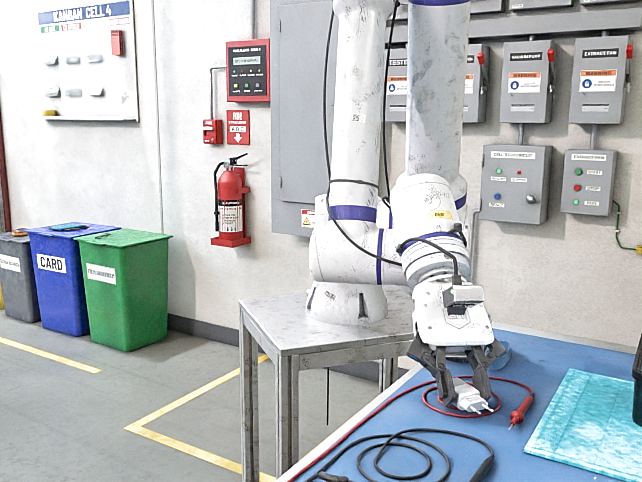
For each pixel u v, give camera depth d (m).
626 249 2.372
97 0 3.680
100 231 3.662
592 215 2.417
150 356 3.368
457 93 1.223
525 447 0.720
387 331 1.376
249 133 3.237
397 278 1.052
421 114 1.244
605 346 1.061
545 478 0.666
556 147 2.447
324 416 2.704
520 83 2.368
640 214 2.327
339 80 1.107
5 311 4.035
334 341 1.313
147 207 3.738
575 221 2.454
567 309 2.525
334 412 2.742
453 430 0.768
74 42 3.830
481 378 0.819
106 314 3.452
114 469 2.287
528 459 0.703
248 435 1.646
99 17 3.677
